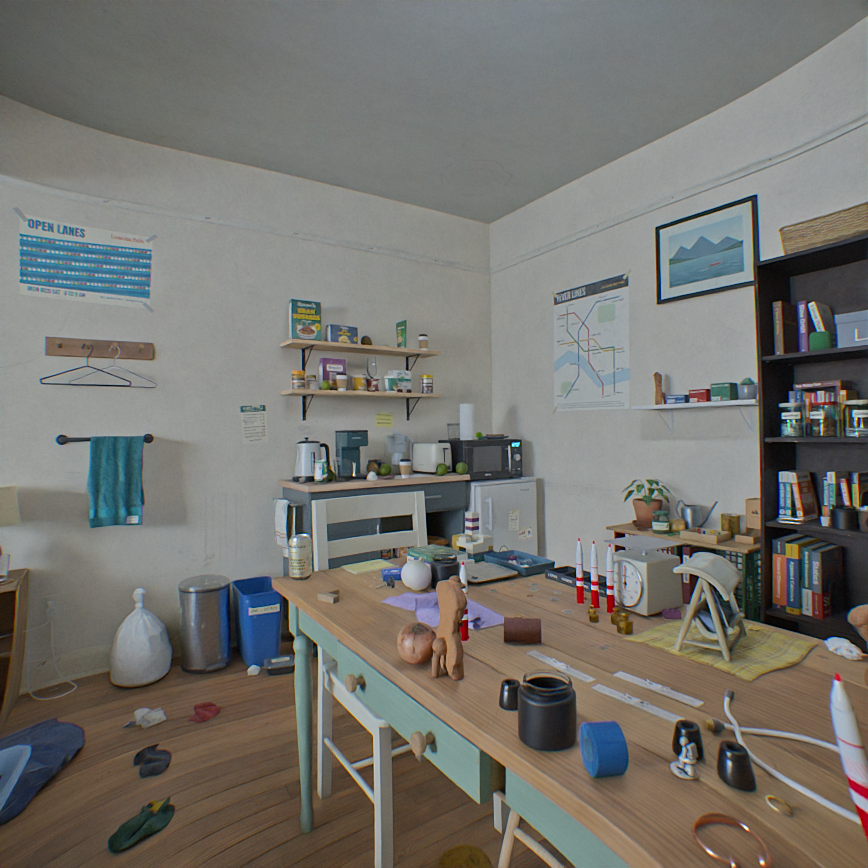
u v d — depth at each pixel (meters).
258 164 3.111
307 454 2.985
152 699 2.356
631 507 3.044
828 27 2.194
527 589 1.458
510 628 1.083
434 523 3.560
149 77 2.313
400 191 3.516
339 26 2.031
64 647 2.577
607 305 3.177
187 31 2.059
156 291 2.844
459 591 0.920
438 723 0.859
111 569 2.695
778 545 2.111
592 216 3.271
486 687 0.902
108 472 2.590
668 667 0.956
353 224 3.482
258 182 3.153
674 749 0.693
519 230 3.819
